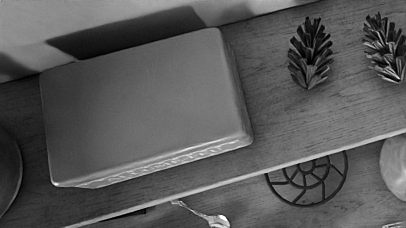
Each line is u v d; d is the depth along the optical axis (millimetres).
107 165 456
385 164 935
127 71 483
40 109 543
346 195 979
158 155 460
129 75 481
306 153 532
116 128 466
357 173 992
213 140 465
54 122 467
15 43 482
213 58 487
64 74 481
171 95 476
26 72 547
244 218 965
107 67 484
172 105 473
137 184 521
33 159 528
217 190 979
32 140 533
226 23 575
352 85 555
